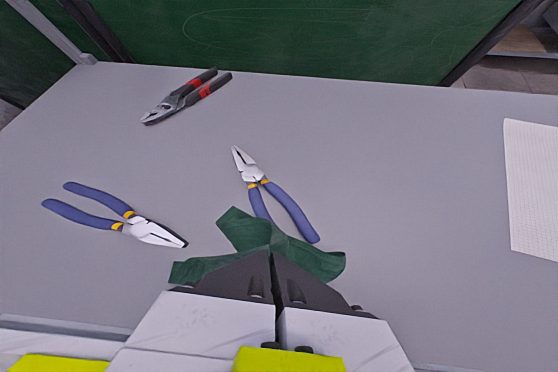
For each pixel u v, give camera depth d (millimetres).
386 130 310
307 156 289
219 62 594
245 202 256
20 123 328
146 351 52
